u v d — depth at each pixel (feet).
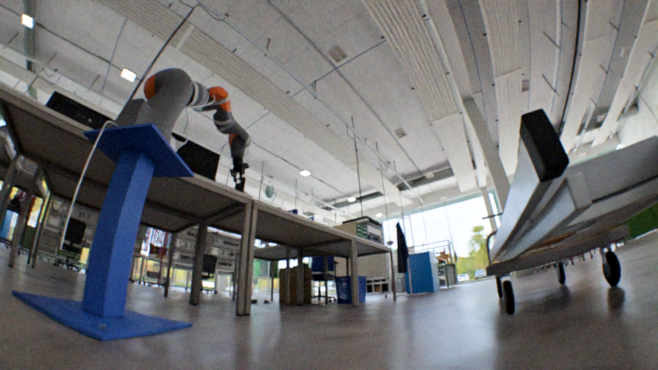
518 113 23.299
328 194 53.202
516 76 18.422
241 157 5.255
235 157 5.146
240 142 5.145
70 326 0.944
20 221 2.418
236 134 5.150
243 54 21.142
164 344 1.328
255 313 4.636
